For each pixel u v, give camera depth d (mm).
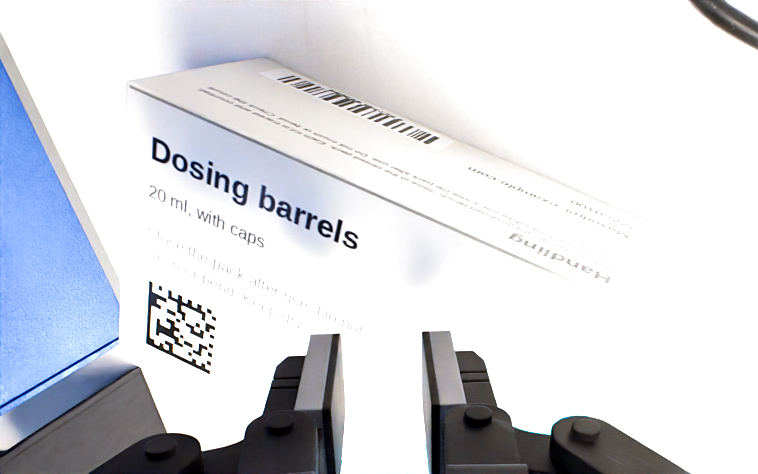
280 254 210
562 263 190
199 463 114
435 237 192
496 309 196
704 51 213
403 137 233
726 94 217
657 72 220
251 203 205
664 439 280
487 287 194
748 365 255
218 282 223
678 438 278
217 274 221
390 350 214
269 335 226
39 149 300
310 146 202
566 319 191
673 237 242
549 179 244
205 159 203
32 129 298
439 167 220
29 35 285
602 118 231
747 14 205
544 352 198
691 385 266
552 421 208
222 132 197
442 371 143
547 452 125
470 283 195
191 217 214
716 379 261
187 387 249
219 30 258
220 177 204
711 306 249
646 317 258
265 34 254
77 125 298
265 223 207
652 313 257
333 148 206
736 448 272
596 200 242
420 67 242
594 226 220
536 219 210
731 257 239
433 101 246
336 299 212
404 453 232
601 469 112
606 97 228
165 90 202
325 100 238
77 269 312
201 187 208
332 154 202
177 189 211
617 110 228
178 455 113
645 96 224
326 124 220
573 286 186
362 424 232
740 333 250
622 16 216
